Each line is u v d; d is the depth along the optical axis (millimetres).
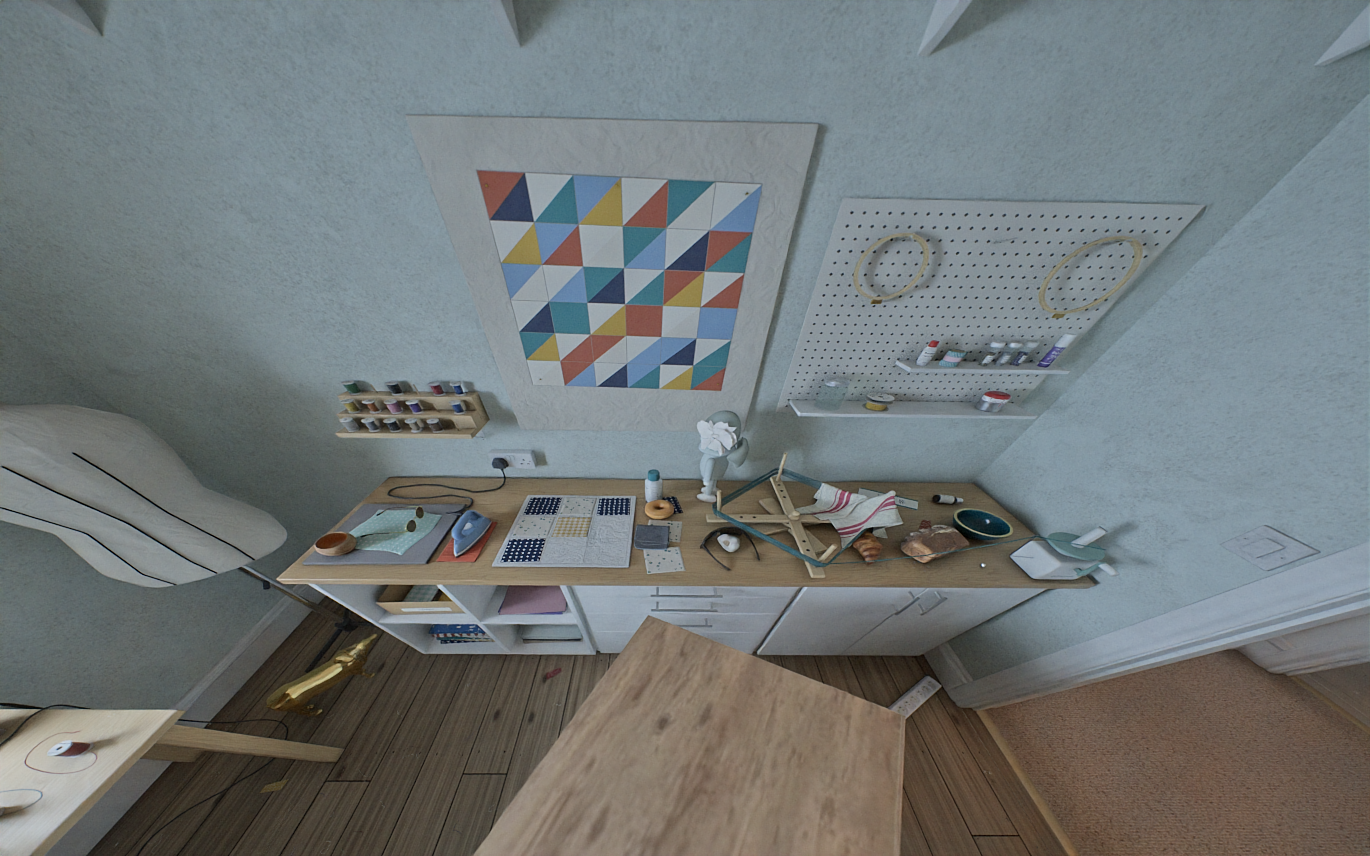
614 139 672
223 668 1434
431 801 1209
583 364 1023
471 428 1100
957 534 1059
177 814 1173
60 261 837
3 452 725
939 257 817
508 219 765
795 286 879
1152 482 910
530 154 688
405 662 1590
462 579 982
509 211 754
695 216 761
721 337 963
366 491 1474
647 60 608
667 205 747
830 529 1168
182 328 958
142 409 1160
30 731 798
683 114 657
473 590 1246
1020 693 1265
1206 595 817
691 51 601
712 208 751
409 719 1408
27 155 698
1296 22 579
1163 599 886
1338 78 624
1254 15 573
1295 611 702
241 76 622
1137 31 585
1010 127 670
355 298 900
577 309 907
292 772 1267
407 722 1399
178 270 852
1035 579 1011
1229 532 786
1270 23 579
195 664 1363
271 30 584
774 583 993
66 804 700
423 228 789
